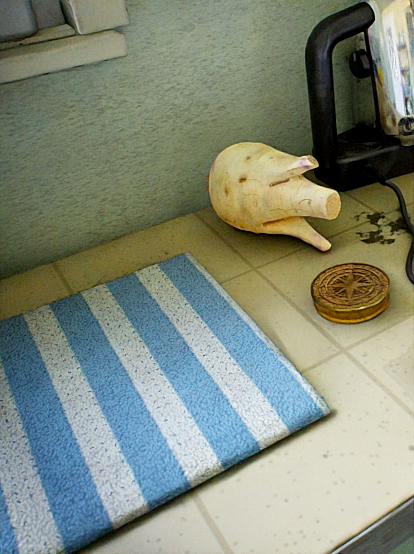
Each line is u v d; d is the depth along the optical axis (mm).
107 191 720
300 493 438
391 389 513
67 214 705
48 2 643
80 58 621
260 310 606
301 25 781
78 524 419
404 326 575
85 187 705
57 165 680
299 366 541
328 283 608
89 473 449
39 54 601
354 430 481
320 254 679
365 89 784
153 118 720
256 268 664
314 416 487
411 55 755
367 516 421
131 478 444
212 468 452
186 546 411
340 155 777
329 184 796
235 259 680
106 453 462
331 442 473
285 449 470
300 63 799
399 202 731
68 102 664
